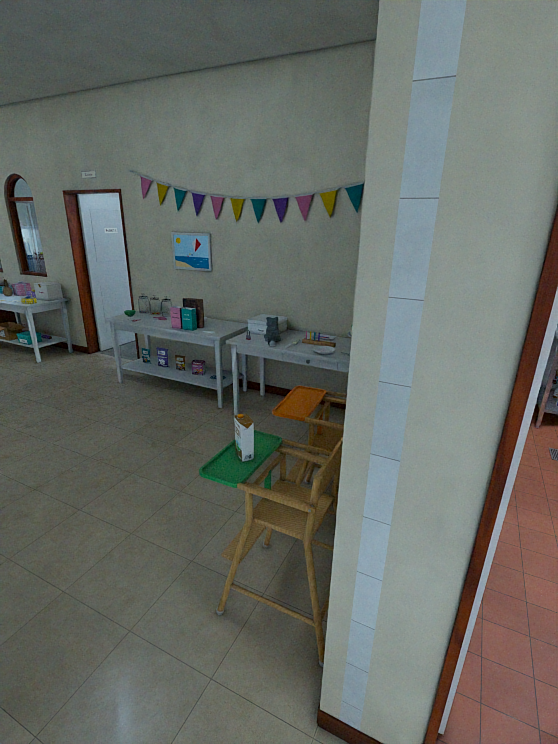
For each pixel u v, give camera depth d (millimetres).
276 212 3668
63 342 5661
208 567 2127
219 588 2006
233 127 3595
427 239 797
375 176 803
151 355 4843
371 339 913
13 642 1723
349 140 3206
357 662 1269
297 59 3186
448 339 839
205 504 2603
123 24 2755
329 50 3067
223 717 1478
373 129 778
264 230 3776
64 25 2779
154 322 4140
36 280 5507
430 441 928
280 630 1803
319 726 1454
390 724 1292
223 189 3830
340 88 3117
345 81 3086
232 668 1644
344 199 3367
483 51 668
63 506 2555
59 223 4960
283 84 3293
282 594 1980
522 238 726
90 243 5132
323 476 1534
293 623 1836
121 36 2937
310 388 2550
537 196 697
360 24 2694
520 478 2939
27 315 4885
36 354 5070
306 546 1574
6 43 3075
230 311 4237
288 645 1739
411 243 812
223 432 3502
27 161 4870
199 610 1889
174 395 4227
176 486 2774
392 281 853
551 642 1769
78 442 3295
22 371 4802
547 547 2303
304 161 3414
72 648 1705
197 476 2889
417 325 858
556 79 639
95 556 2180
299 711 1501
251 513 1670
